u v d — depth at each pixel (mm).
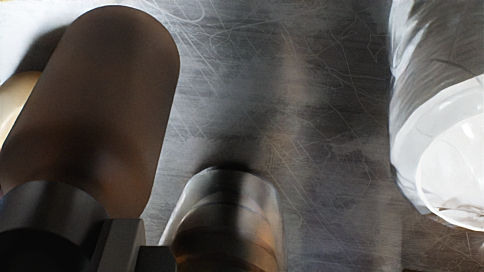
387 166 419
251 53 369
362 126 398
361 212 454
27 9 365
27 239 124
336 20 347
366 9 340
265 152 423
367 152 413
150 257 128
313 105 391
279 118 401
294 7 345
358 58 363
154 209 478
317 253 492
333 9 343
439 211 303
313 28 353
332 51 362
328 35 355
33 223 123
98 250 122
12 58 392
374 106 386
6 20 372
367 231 468
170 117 411
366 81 374
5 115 356
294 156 423
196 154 432
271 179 440
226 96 394
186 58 377
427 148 277
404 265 491
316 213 460
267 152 423
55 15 366
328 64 368
